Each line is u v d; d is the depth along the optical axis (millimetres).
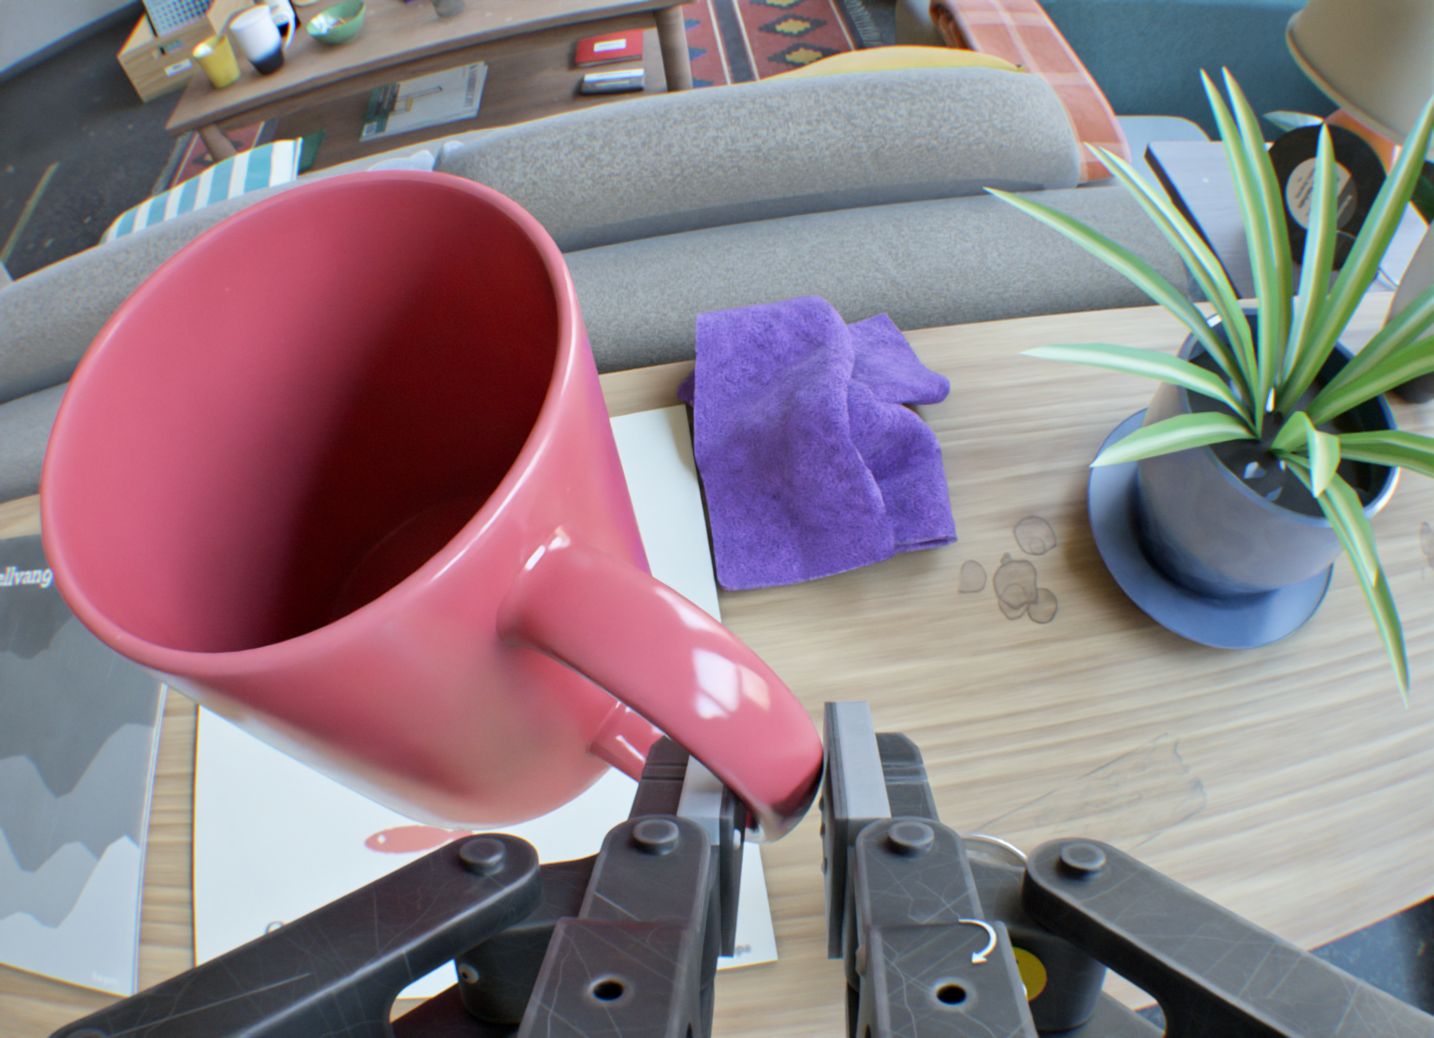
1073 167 640
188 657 86
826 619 462
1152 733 415
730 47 2030
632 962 68
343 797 432
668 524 492
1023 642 446
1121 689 428
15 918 401
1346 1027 55
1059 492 485
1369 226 323
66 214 2114
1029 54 944
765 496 487
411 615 90
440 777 130
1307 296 361
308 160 1736
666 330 597
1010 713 429
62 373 665
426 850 416
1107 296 590
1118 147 868
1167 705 420
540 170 615
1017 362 530
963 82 612
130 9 2843
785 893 398
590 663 98
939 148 607
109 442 115
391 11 1547
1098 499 461
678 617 100
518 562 101
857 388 463
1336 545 344
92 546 105
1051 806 404
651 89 1721
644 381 547
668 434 520
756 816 111
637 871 89
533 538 101
